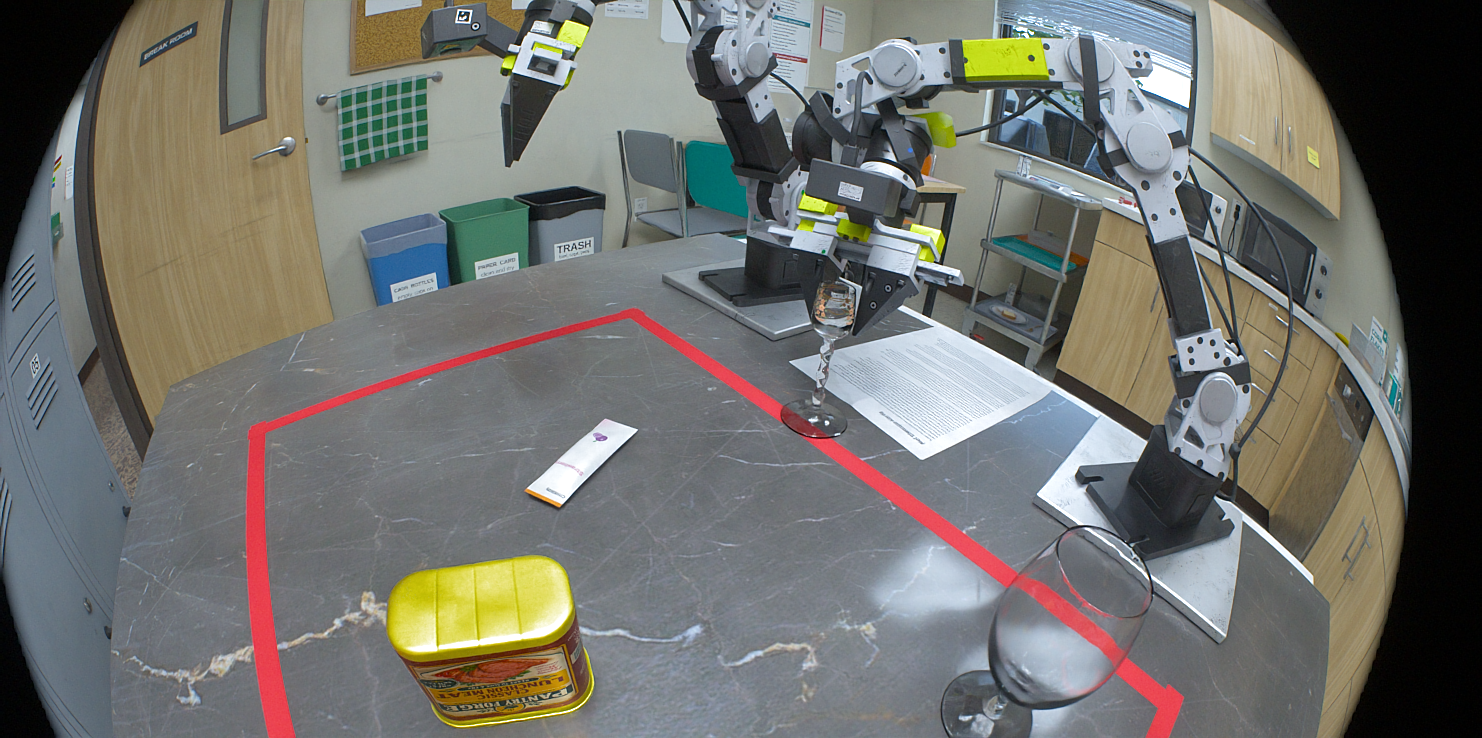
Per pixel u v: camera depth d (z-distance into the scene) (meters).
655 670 0.312
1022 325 2.187
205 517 0.361
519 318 0.708
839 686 0.305
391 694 0.273
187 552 0.323
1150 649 0.303
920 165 0.455
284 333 1.528
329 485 0.419
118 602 0.253
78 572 0.330
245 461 0.432
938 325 0.779
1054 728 0.265
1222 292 1.321
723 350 0.653
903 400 0.582
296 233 1.394
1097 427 0.543
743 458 0.486
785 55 2.418
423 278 1.695
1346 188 0.635
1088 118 0.309
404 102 1.476
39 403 0.281
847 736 0.277
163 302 1.137
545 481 0.433
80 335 1.800
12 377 0.183
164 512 0.353
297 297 1.504
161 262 1.071
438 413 0.519
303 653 0.281
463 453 0.470
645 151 1.985
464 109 1.698
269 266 1.381
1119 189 1.920
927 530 0.419
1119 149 0.307
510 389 0.561
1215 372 0.321
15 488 0.180
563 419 0.521
